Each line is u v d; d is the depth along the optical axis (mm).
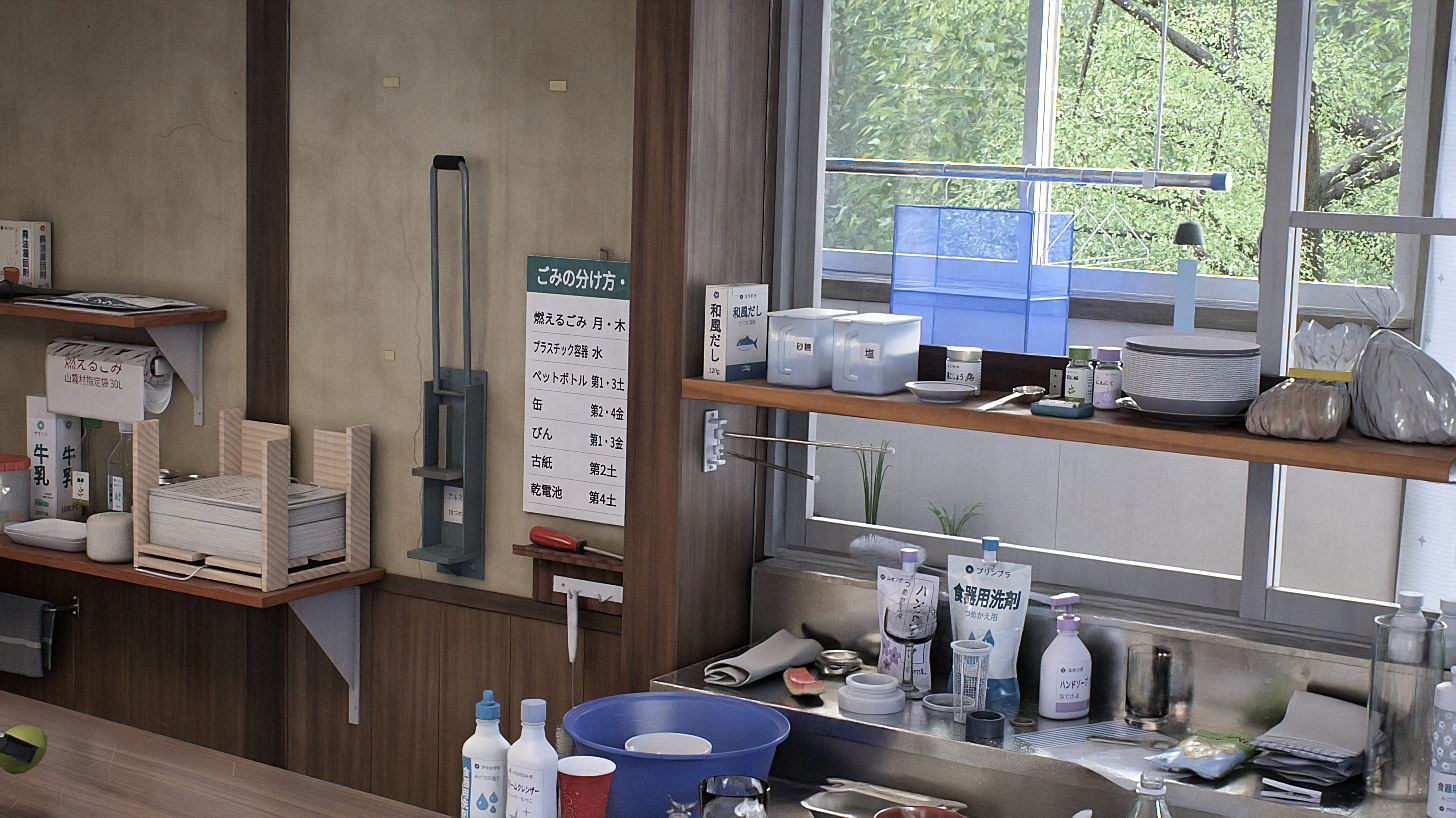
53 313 4027
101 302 4041
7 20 4357
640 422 3354
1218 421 2921
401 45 3820
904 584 3301
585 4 3602
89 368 4165
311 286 3989
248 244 4056
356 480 3897
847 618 3411
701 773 2888
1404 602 2956
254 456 4068
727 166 3352
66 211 4320
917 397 3159
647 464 3355
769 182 3458
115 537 3906
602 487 3667
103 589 4370
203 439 4177
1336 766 2844
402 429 3905
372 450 3949
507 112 3710
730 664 3236
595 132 3616
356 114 3891
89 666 4415
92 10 4225
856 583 3394
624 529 3393
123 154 4218
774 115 3451
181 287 4169
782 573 3465
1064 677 3107
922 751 3032
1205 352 2896
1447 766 2689
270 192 4014
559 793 3074
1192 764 2856
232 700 4204
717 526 3429
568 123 3644
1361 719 2922
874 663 3393
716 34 3290
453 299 3813
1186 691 3120
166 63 4132
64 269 4339
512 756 2778
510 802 2789
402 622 3950
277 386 4052
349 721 4039
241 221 4067
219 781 3179
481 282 3776
